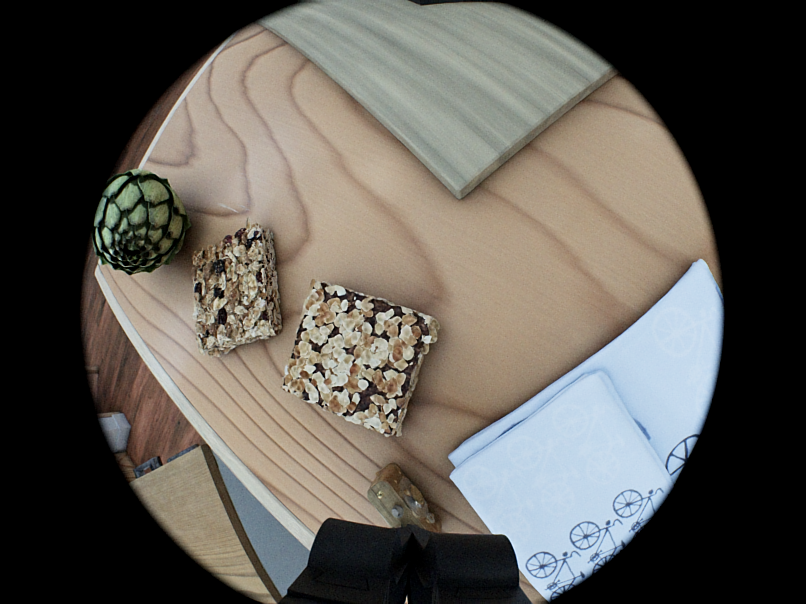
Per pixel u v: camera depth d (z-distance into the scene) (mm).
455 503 169
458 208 187
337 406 174
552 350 163
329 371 178
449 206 189
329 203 215
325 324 183
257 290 204
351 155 215
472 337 177
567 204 168
